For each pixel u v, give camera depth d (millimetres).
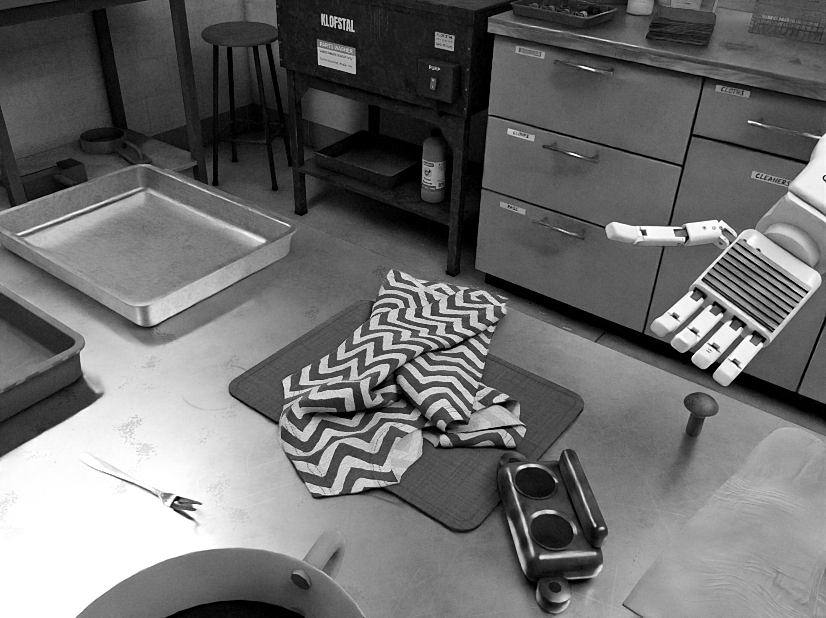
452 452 701
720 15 2193
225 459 691
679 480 685
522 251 2393
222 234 1039
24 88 2833
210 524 629
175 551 605
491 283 2634
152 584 518
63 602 564
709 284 655
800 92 1704
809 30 2047
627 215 2117
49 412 736
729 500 661
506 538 625
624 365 825
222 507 644
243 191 3213
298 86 2744
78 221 1058
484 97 2384
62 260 898
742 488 672
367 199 3183
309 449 697
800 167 1791
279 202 3135
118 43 3073
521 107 2173
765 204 1877
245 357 818
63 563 593
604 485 678
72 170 2666
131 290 915
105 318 871
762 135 1811
